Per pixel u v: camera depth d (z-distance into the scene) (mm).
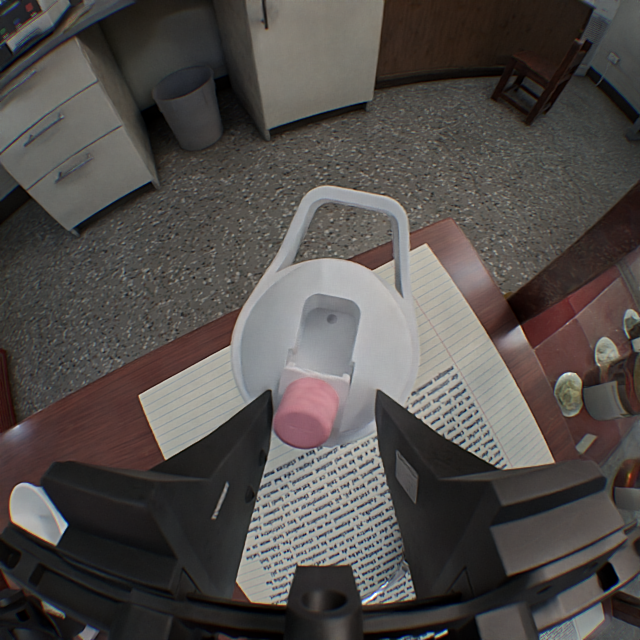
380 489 243
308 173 1262
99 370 1032
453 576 53
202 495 63
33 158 736
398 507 91
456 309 287
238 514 83
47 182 859
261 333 129
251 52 874
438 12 1010
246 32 799
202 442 83
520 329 282
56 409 260
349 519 236
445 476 67
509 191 1249
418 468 78
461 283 296
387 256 304
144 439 255
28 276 1158
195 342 281
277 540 231
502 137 1360
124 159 1005
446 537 60
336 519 236
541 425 254
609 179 1326
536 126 1414
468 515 52
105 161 959
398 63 1289
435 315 286
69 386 1012
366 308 125
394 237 150
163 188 1261
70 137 777
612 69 1443
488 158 1306
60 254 1184
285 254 148
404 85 1467
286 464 250
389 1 917
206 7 950
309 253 1153
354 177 1254
